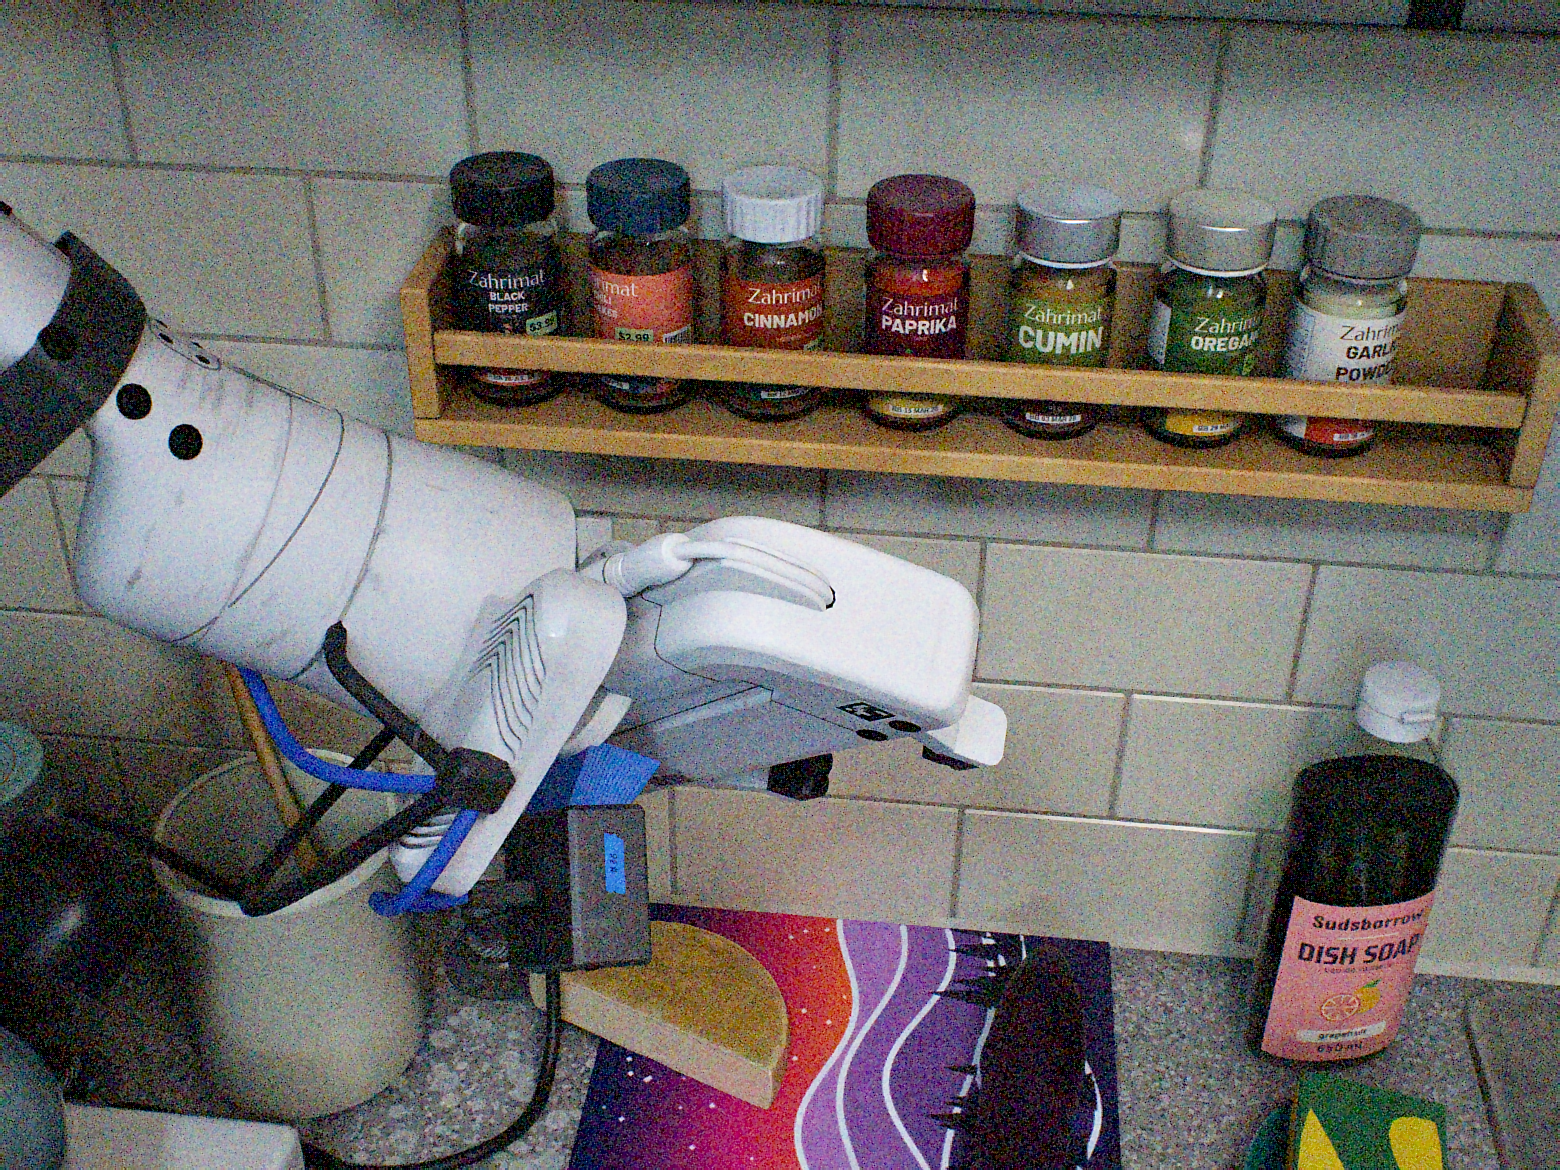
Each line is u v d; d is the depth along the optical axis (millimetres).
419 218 796
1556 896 934
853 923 988
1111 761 917
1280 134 733
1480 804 906
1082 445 759
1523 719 877
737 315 747
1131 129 739
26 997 689
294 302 826
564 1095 892
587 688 428
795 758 514
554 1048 893
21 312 398
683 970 918
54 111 788
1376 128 728
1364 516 824
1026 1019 872
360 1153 863
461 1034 924
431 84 762
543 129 767
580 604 423
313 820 571
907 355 745
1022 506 842
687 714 501
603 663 427
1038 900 974
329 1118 880
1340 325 717
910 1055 911
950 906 985
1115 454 753
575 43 745
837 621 439
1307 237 718
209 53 765
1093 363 744
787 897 993
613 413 779
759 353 739
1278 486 744
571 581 426
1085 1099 889
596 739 492
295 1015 838
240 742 976
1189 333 727
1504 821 910
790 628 434
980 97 739
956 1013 934
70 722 982
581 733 491
